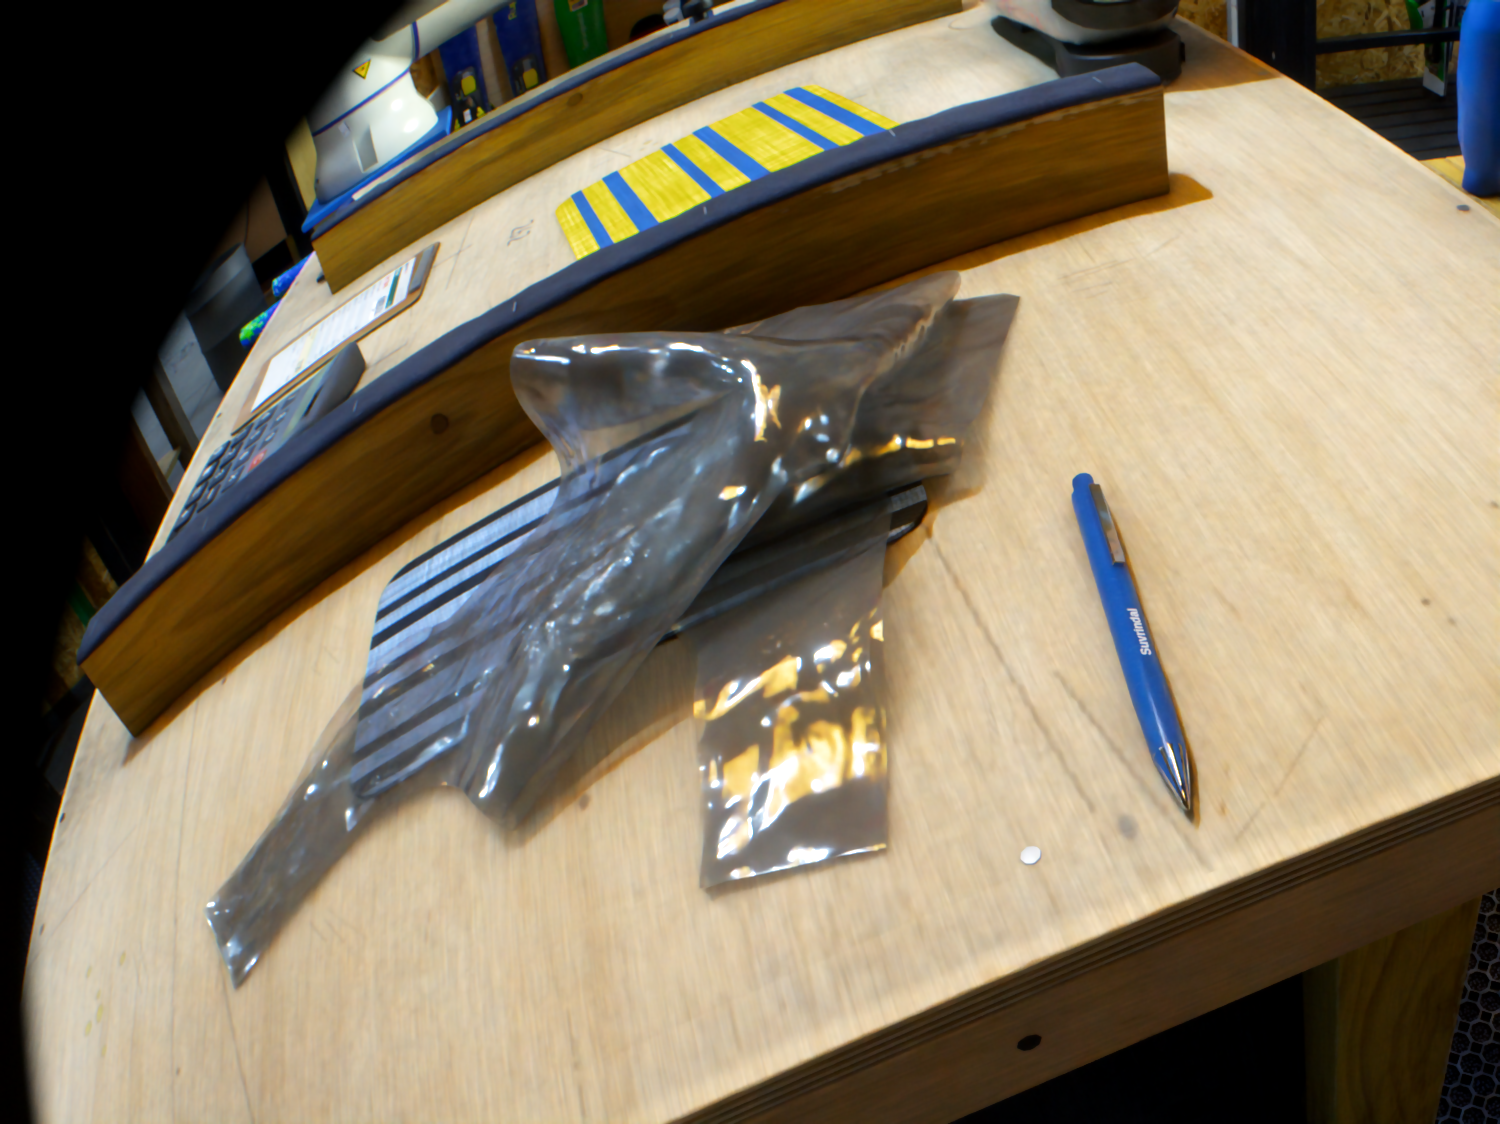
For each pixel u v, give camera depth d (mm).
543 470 402
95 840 309
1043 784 317
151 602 305
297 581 368
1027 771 319
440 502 399
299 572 365
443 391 360
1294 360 416
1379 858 326
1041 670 337
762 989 285
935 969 289
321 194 810
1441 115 2107
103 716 350
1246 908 316
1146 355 418
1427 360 418
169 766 329
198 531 312
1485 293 446
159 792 321
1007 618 347
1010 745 323
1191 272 452
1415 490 378
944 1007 287
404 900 296
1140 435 392
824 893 299
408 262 568
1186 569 358
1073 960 298
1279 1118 1001
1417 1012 822
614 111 626
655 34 846
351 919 292
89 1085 251
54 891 295
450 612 356
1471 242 470
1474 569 360
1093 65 551
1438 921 728
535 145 606
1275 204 487
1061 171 456
